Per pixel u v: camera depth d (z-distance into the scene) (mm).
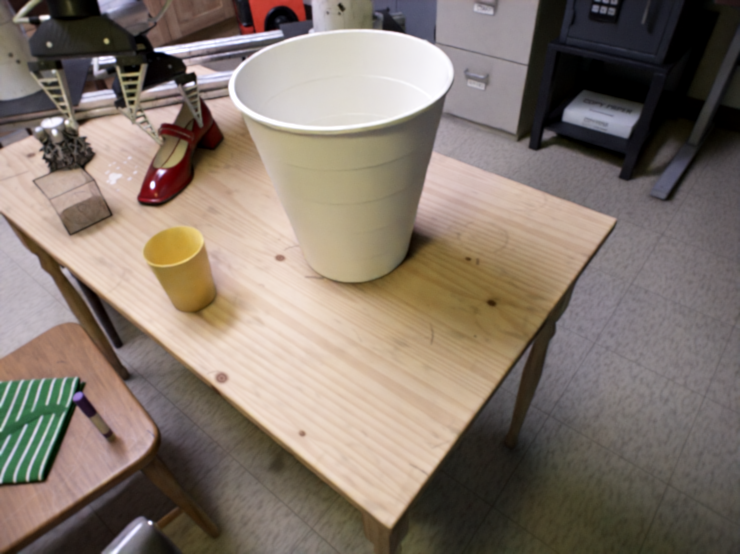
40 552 1226
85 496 859
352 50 724
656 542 1173
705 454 1308
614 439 1348
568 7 1903
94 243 858
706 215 1946
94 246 853
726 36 2162
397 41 697
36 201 951
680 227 1907
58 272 1245
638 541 1176
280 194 671
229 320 725
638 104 2226
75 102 1123
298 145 558
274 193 930
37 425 944
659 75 1821
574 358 1530
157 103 1182
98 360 1052
